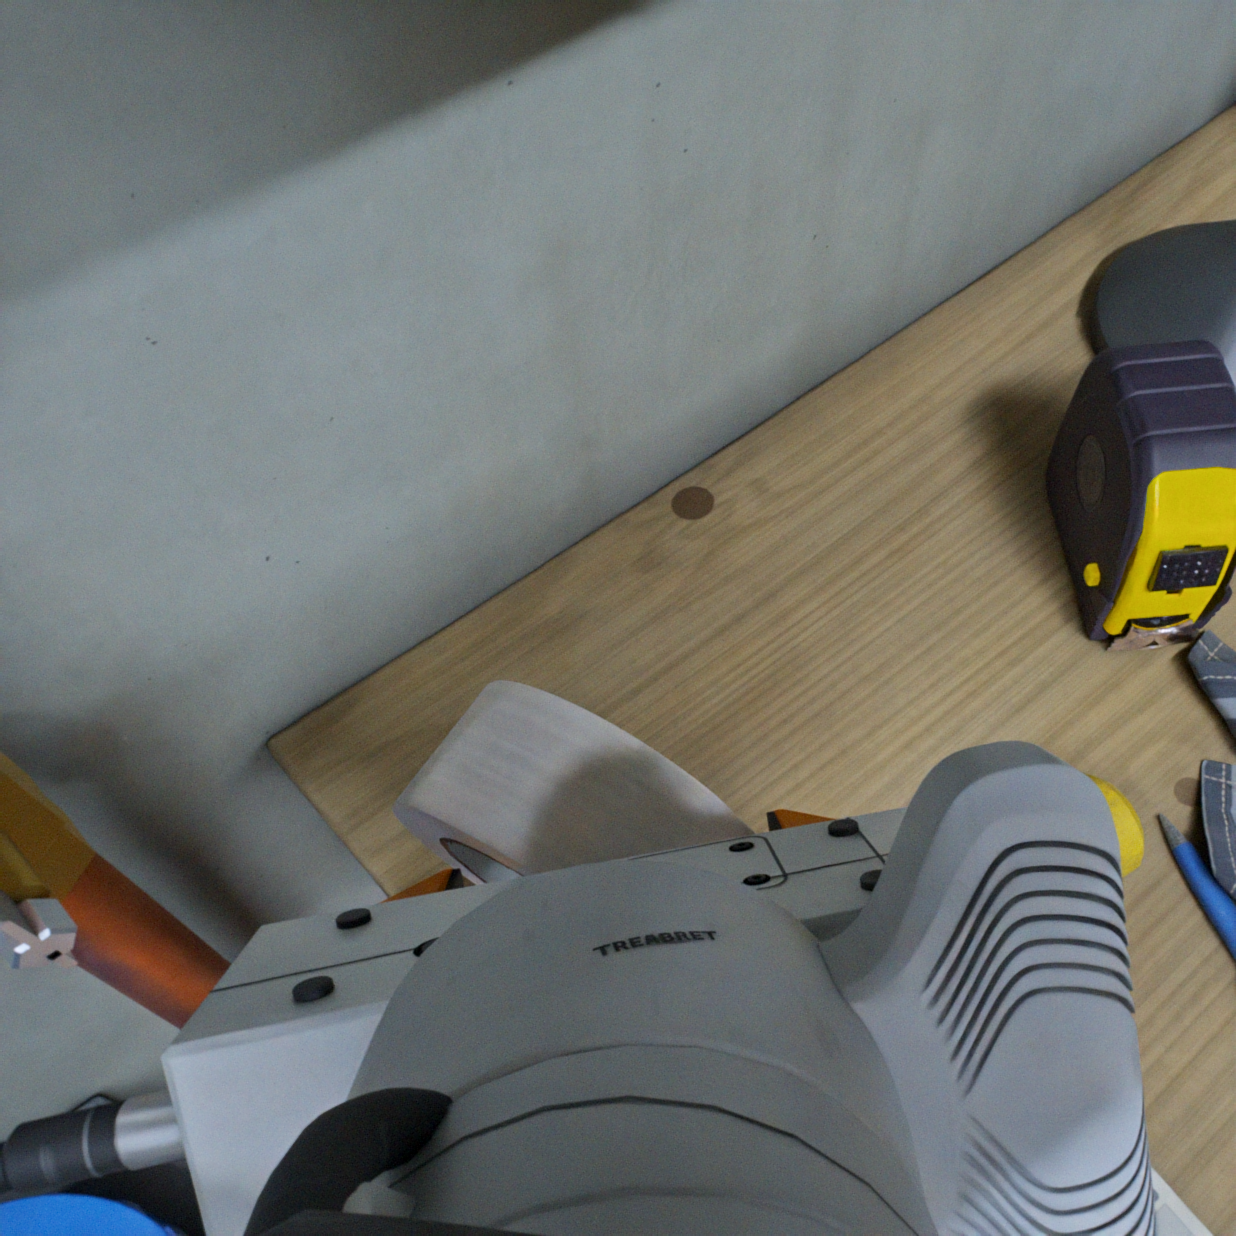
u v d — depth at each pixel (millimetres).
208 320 308
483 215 343
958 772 168
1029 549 497
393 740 440
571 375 415
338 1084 190
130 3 251
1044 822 159
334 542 393
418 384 370
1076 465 469
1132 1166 173
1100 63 517
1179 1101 396
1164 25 533
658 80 354
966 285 568
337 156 301
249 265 305
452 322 362
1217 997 413
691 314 438
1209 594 454
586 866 173
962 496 508
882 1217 110
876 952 166
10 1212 461
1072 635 478
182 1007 407
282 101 284
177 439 326
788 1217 101
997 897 162
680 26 347
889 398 531
